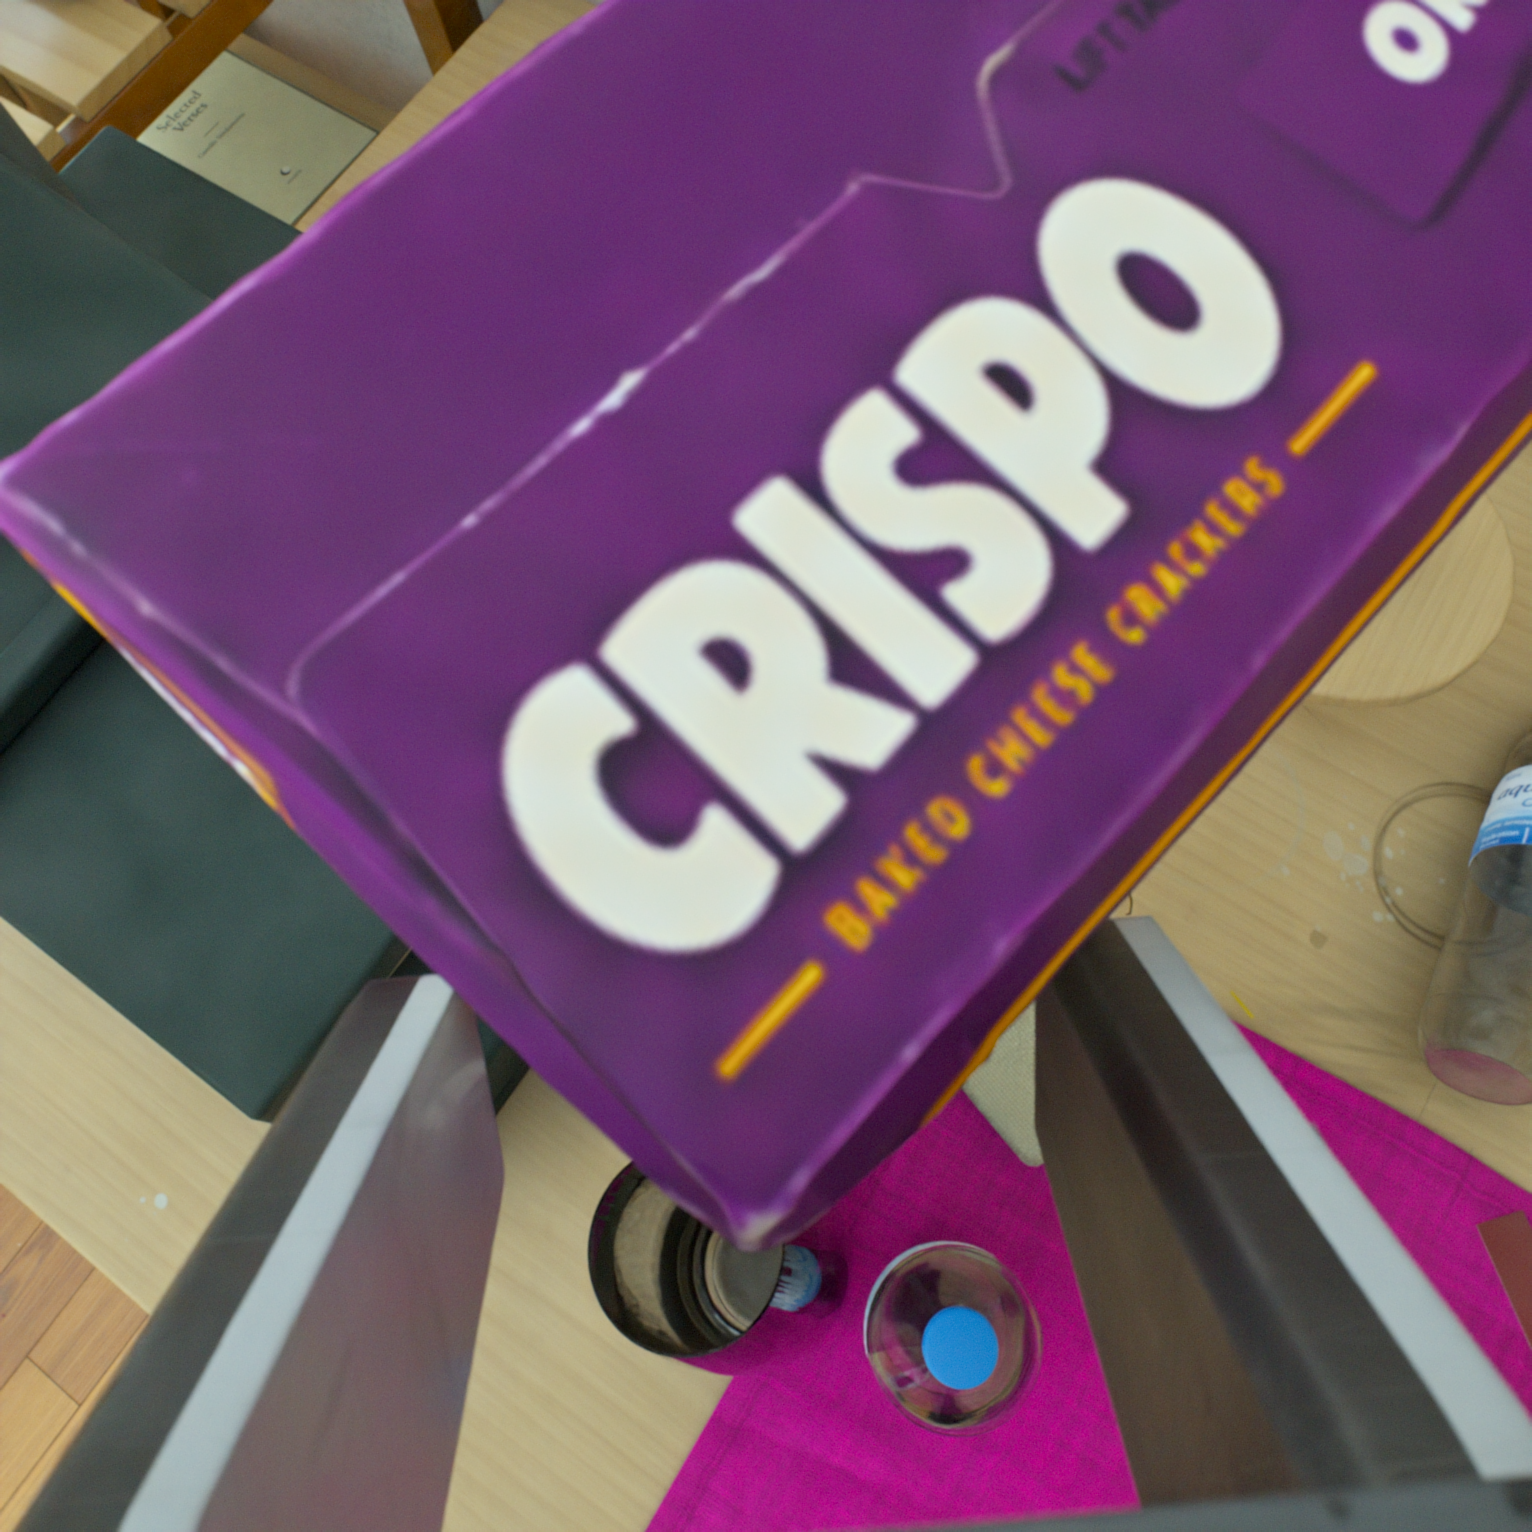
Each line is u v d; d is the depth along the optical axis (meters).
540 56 0.082
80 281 0.274
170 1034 0.386
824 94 0.084
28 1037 0.554
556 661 0.072
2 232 0.275
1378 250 0.085
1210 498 0.079
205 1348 0.061
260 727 0.072
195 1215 0.523
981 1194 0.498
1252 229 0.084
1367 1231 0.062
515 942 0.069
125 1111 0.540
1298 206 0.085
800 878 0.072
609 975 0.069
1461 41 0.089
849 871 0.072
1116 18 0.086
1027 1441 0.469
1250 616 0.078
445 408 0.076
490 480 0.076
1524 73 0.089
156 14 0.959
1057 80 0.085
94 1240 0.523
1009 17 0.087
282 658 0.071
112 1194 0.528
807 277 0.080
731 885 0.071
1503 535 0.493
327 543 0.073
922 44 0.085
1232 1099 0.074
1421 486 0.082
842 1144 0.069
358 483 0.075
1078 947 0.081
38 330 0.271
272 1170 0.075
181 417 0.074
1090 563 0.077
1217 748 0.079
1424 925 0.520
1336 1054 0.507
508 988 0.070
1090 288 0.082
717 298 0.079
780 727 0.073
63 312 0.272
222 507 0.073
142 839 0.408
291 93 0.883
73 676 0.430
